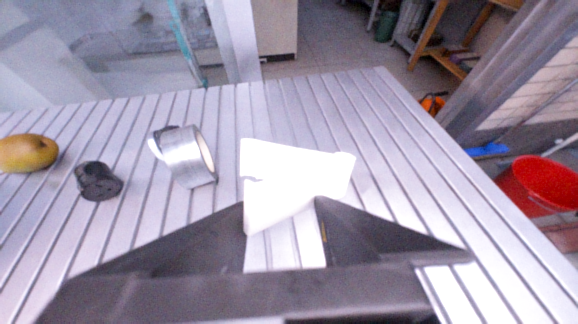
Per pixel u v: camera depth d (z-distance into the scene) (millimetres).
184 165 288
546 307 245
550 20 646
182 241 57
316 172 126
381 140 418
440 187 347
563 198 899
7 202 358
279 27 1822
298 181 118
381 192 352
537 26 657
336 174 142
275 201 112
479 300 250
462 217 314
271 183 103
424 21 2246
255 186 96
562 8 620
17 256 299
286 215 125
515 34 729
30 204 357
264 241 302
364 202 335
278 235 306
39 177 387
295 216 323
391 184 354
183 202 345
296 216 323
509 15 1483
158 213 334
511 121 957
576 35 613
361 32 2501
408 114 465
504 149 1067
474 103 924
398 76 1867
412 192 343
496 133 1026
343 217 70
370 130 438
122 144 436
